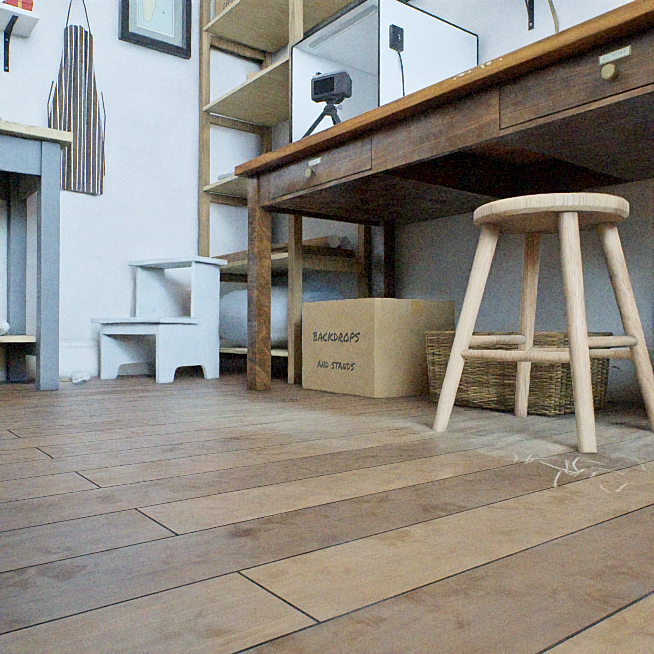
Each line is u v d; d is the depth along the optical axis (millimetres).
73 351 2649
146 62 2868
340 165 1737
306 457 987
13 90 2526
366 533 618
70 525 640
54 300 2073
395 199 1950
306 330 2159
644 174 1631
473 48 2137
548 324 1965
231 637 408
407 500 739
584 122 1227
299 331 2360
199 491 777
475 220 1260
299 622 429
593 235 1848
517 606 455
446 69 2052
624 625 426
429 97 1413
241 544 585
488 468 912
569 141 1350
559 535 614
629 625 426
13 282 2435
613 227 1229
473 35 2137
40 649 392
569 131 1282
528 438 1169
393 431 1245
